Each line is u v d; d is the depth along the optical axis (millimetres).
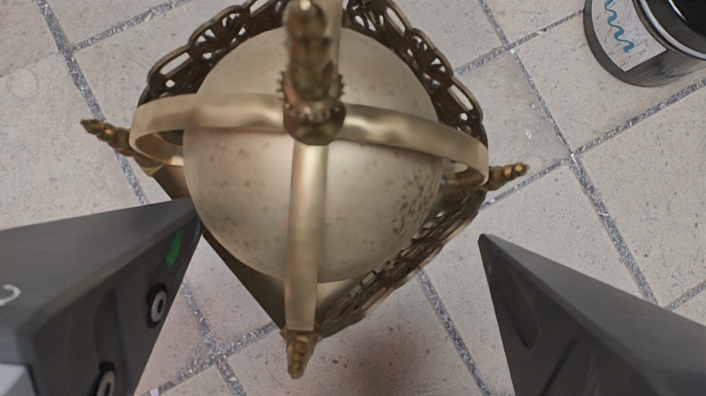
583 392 58
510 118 224
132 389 64
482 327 211
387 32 95
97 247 57
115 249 57
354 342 203
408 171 73
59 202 195
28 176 195
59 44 202
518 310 80
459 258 213
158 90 86
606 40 219
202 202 76
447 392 206
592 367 57
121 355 60
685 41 187
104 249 57
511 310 83
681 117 236
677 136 234
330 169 66
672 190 231
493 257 94
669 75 216
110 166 199
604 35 219
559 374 64
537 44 230
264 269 81
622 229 225
